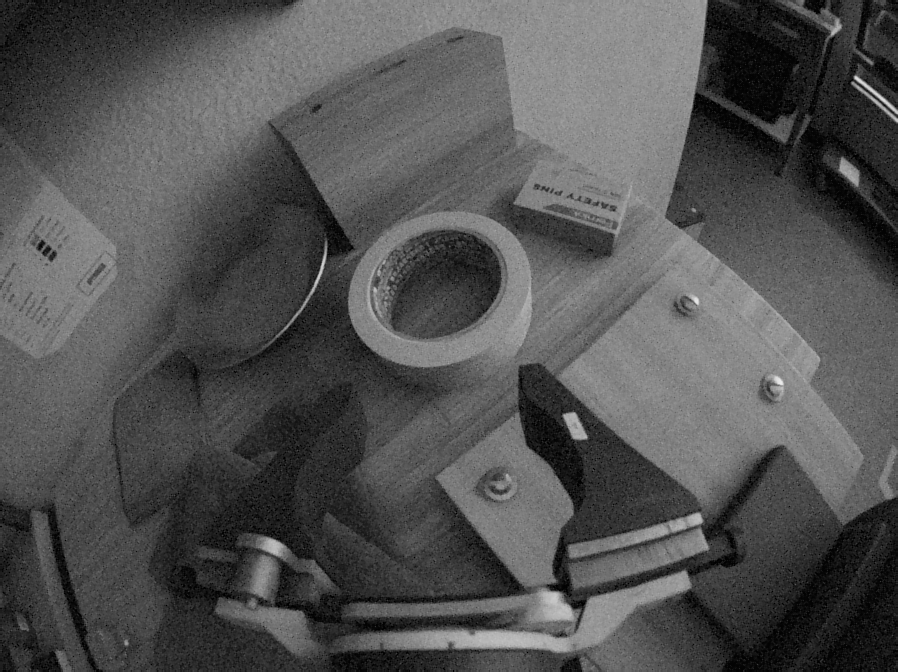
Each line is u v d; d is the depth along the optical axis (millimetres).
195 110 220
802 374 180
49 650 151
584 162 589
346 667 56
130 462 247
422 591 166
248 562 77
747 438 160
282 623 77
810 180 1263
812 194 1225
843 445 136
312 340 269
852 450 132
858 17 471
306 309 274
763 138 1444
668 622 129
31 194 151
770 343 178
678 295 205
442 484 188
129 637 175
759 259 1155
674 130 704
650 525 86
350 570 170
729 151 1433
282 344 274
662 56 493
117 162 200
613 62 448
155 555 205
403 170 272
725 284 222
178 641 167
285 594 81
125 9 119
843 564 86
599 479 102
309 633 76
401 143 254
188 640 169
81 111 149
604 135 567
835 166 1094
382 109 225
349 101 214
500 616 65
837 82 927
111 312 272
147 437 255
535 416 136
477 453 192
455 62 226
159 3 136
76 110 145
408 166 272
